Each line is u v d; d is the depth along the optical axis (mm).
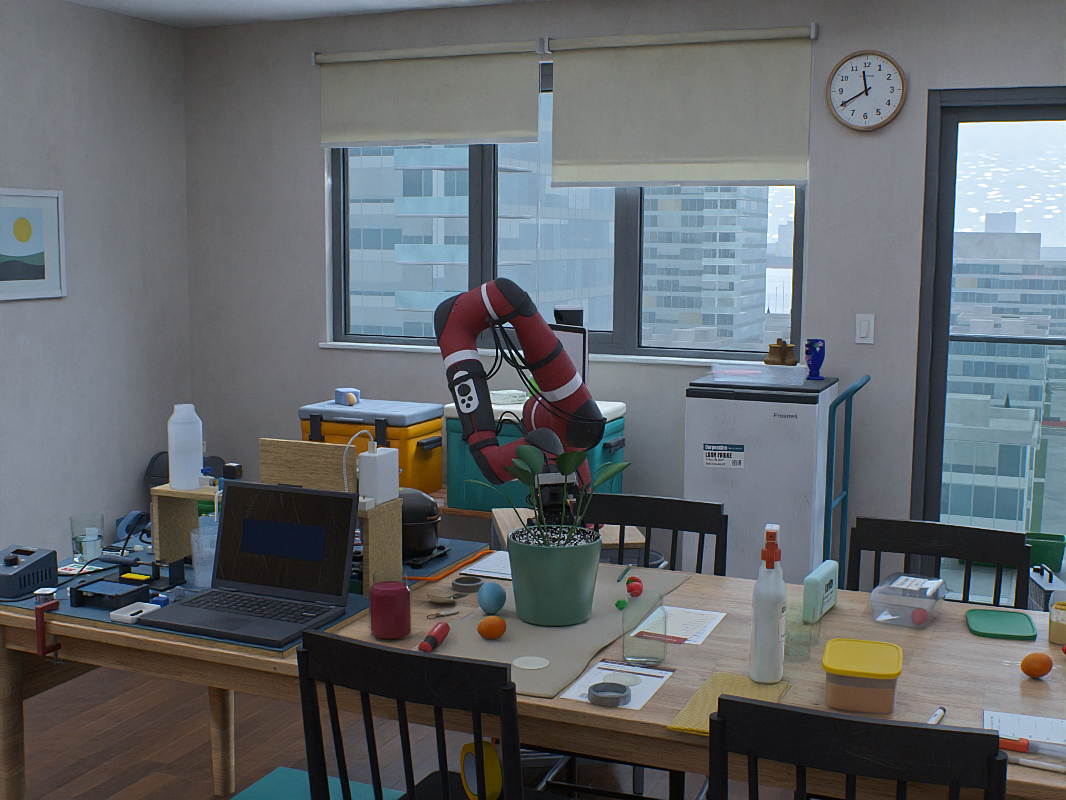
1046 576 4484
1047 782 1754
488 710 1869
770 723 1702
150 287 5838
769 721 1702
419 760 3620
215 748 3357
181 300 6051
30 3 5052
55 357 5304
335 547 2499
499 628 2353
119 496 5723
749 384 4527
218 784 3370
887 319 4814
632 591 2618
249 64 5815
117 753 3639
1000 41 4539
